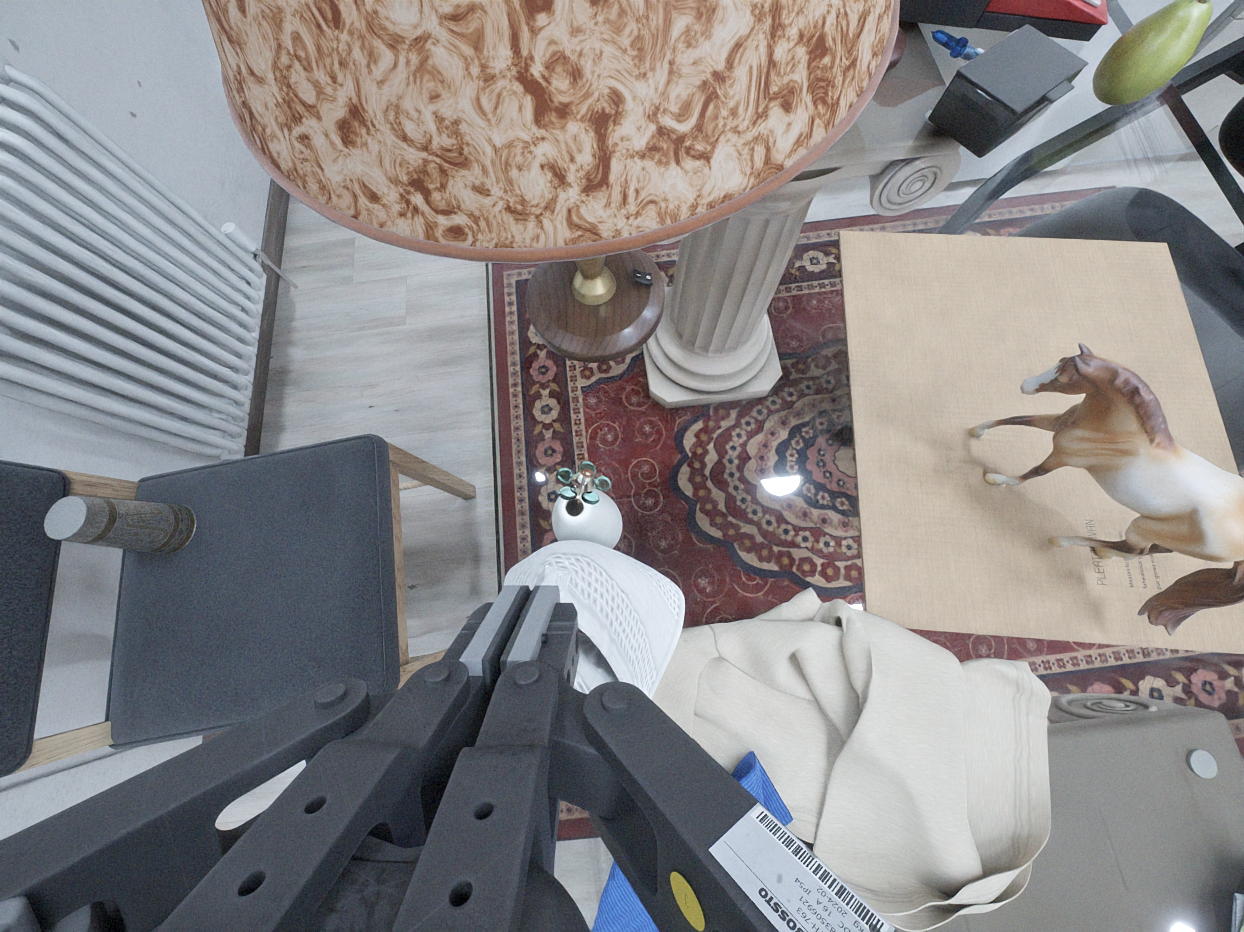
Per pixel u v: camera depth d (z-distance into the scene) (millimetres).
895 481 402
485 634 101
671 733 71
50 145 762
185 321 986
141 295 895
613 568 219
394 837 62
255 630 670
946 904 318
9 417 754
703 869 52
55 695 769
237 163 1327
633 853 70
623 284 442
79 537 578
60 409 789
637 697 79
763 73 148
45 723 751
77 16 927
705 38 134
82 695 807
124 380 898
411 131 146
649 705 77
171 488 736
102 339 813
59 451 818
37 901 51
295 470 729
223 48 168
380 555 696
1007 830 327
